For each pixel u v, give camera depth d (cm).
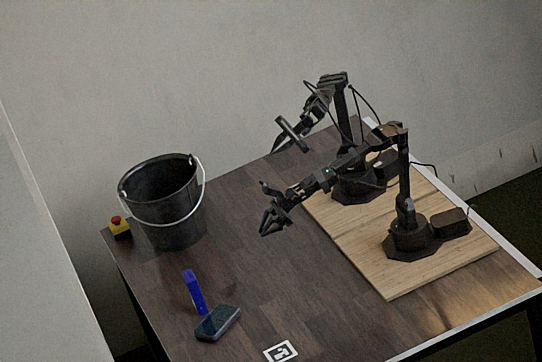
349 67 538.2
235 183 518.8
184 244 490.9
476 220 452.4
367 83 544.0
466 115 564.8
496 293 417.9
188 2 505.7
